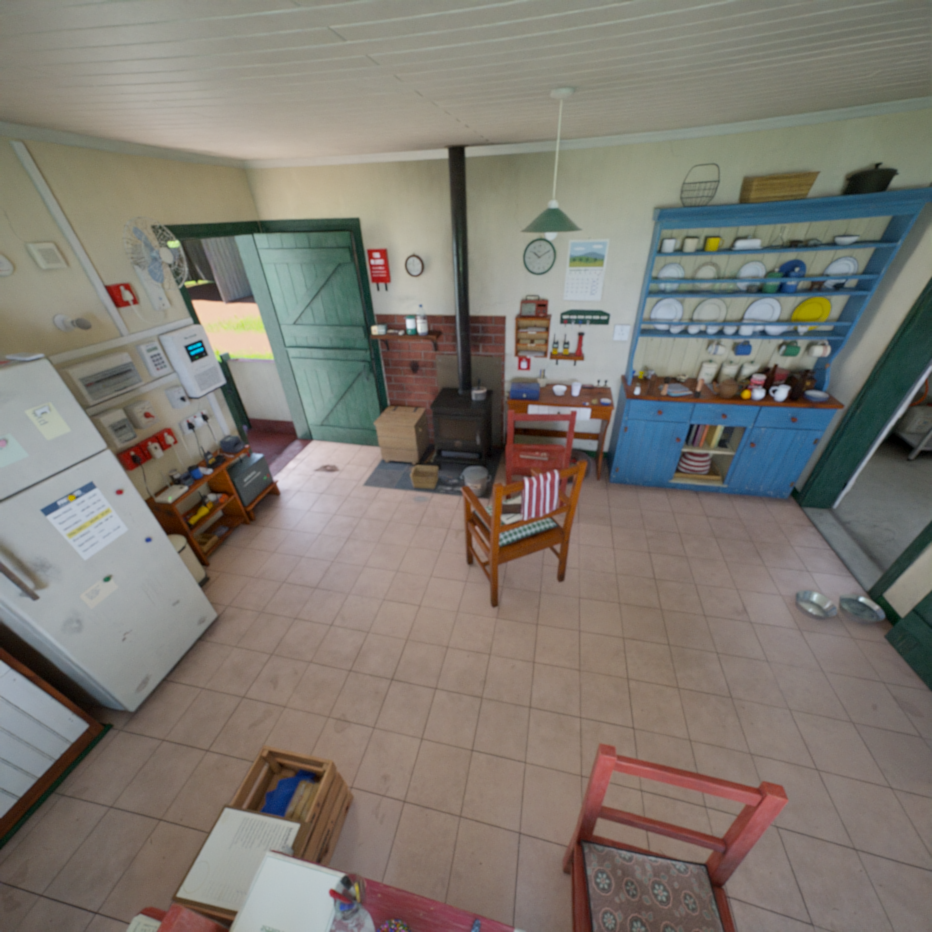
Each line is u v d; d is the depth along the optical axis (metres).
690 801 1.751
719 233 2.859
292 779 1.656
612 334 3.398
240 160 3.189
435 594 2.726
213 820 1.755
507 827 1.693
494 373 3.788
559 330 3.470
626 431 3.365
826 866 1.596
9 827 1.763
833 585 2.675
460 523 3.322
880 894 1.540
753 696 2.103
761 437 3.157
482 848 1.643
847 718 2.014
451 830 1.691
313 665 2.323
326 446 4.464
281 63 1.127
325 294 3.557
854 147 2.532
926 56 1.513
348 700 2.150
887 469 3.737
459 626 2.512
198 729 2.057
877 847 1.641
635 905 1.150
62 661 1.853
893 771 1.841
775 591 2.647
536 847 1.640
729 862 1.155
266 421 4.750
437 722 2.044
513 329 3.548
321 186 3.232
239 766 1.914
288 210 3.385
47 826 1.781
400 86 1.350
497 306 3.466
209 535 3.103
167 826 1.749
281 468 4.117
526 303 3.289
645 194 2.834
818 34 1.174
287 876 1.056
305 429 4.536
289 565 2.988
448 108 1.673
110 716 2.134
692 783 1.026
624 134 2.647
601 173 2.820
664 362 3.420
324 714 2.094
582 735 1.973
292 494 3.734
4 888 1.635
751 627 2.434
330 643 2.439
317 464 4.157
